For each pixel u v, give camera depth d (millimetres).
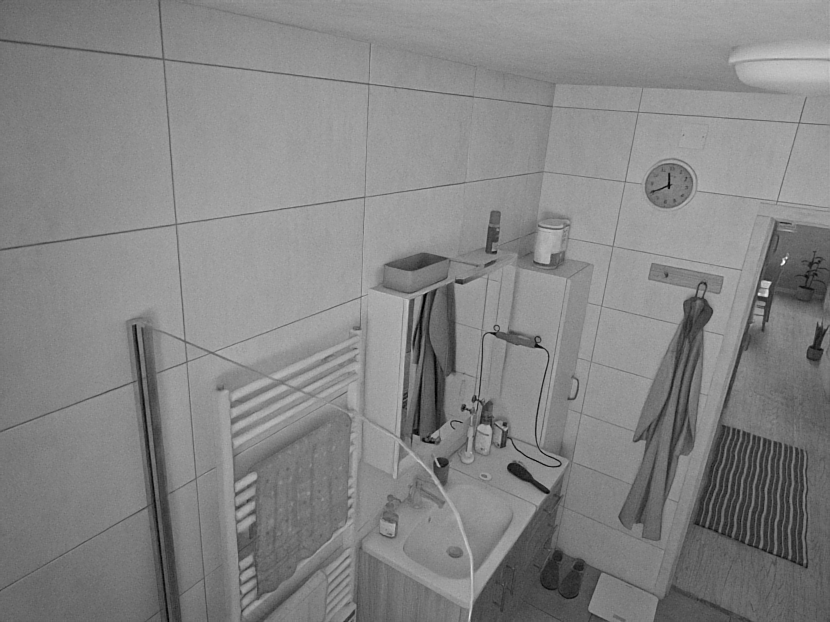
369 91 1485
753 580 3091
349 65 1397
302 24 1183
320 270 1490
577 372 2869
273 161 1263
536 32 1051
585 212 2644
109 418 1071
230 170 1171
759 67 980
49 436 981
